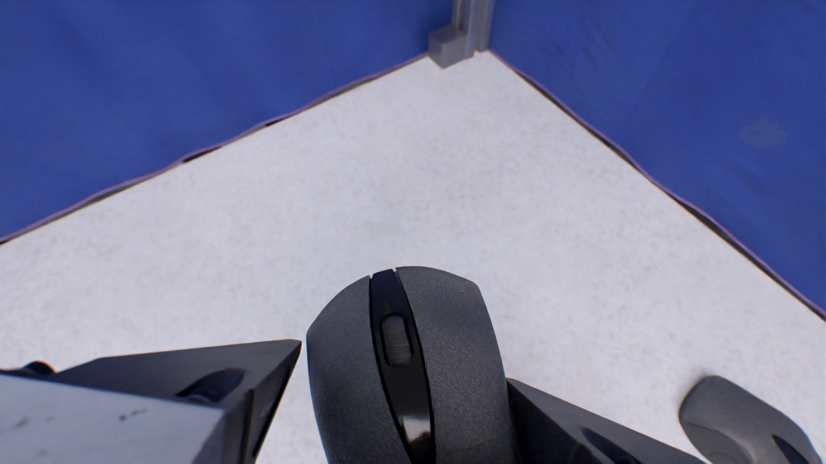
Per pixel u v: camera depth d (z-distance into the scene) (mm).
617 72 408
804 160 312
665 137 396
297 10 407
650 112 401
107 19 322
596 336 347
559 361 337
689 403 306
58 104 344
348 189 432
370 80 657
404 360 116
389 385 112
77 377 66
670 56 357
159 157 432
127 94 372
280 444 306
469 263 385
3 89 318
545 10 444
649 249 391
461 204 420
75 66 331
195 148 453
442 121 484
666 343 344
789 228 345
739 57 309
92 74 343
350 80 512
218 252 393
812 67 277
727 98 330
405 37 506
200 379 76
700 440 295
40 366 66
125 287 374
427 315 125
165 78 378
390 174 442
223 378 82
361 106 498
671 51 355
